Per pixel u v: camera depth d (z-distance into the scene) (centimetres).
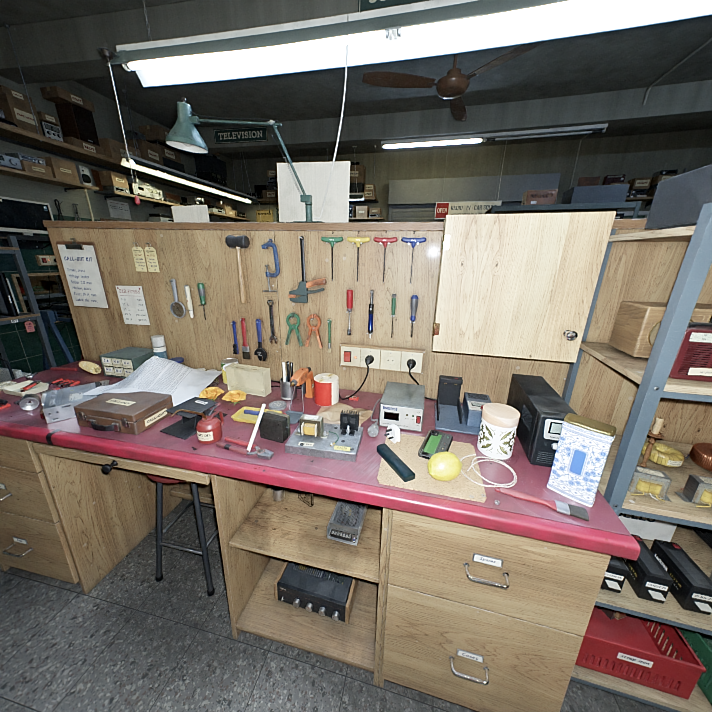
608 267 102.9
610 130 422.9
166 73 147.3
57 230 149.7
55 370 155.0
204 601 133.7
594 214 81.9
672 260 98.7
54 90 294.8
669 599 95.9
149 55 133.0
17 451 113.9
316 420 95.8
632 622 121.0
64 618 128.1
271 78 306.9
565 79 303.1
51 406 108.4
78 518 129.5
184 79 147.5
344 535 109.3
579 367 114.0
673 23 235.1
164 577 143.2
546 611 81.0
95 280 152.7
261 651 117.6
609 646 103.0
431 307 119.8
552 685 87.8
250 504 120.7
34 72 267.0
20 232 293.9
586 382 115.0
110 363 145.5
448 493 78.9
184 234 135.0
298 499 127.3
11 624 126.6
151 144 379.5
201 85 324.1
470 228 89.3
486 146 480.6
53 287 321.0
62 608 131.6
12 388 132.3
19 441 111.9
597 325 108.7
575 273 86.7
